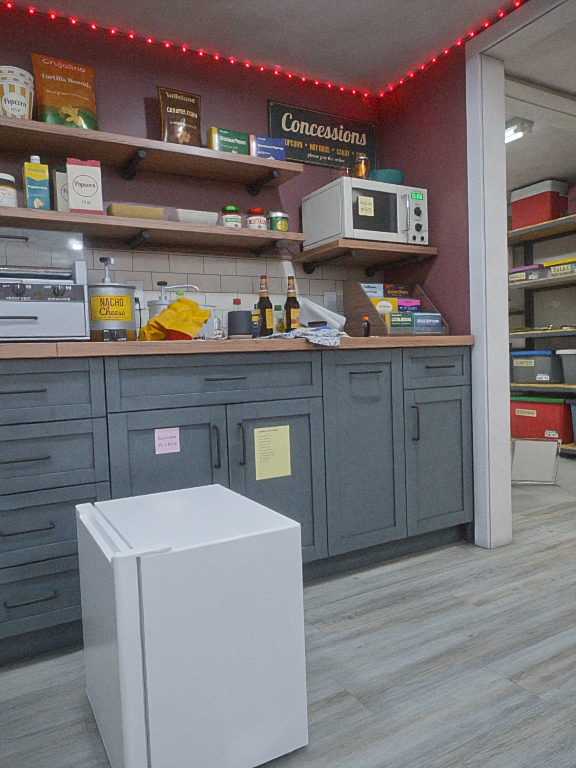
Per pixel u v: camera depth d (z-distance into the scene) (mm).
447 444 2341
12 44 2022
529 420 4503
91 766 1174
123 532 1156
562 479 3577
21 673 1541
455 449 2365
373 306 2365
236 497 1415
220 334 2331
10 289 1583
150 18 2125
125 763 1015
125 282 2229
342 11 2126
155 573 1024
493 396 2356
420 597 1927
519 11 2090
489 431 2349
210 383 1808
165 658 1037
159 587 1028
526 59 2528
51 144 1971
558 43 2405
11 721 1333
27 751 1227
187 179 2360
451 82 2417
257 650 1130
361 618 1790
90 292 1931
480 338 2339
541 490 3320
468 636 1652
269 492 1927
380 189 2384
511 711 1302
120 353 1634
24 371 1530
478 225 2314
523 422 4555
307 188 2653
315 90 2661
